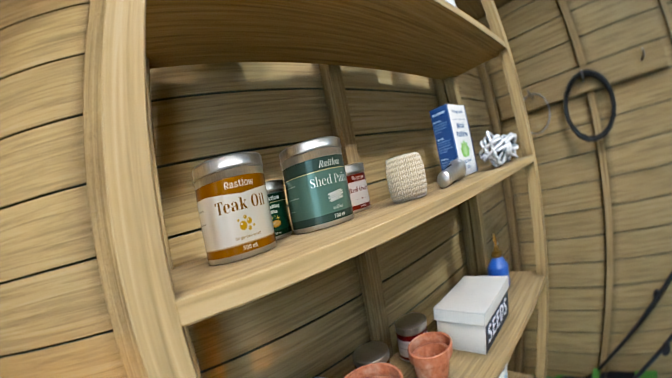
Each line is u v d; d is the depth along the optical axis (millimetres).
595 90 838
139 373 372
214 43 445
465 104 1179
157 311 176
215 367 491
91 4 366
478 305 574
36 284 308
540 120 1128
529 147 747
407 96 917
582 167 963
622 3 583
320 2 424
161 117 486
